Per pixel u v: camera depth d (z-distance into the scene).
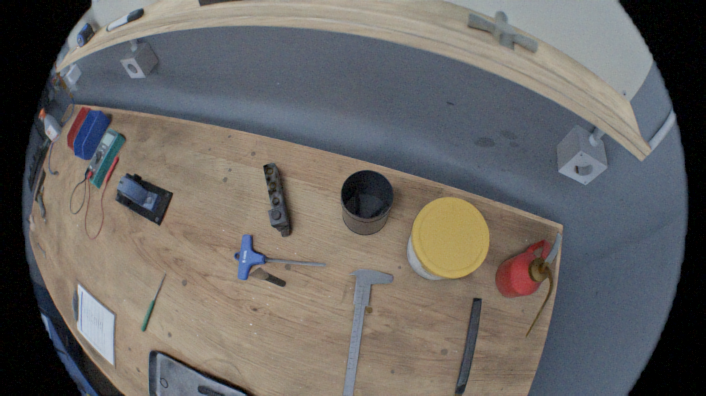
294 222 0.546
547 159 0.438
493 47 0.191
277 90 0.514
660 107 0.168
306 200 0.561
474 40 0.192
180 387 0.415
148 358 0.409
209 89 0.558
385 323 0.484
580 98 0.187
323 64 0.421
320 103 0.521
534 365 0.438
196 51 0.439
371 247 0.531
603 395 0.363
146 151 0.607
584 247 0.685
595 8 0.136
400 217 0.550
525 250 0.525
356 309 0.487
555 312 0.897
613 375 0.377
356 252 0.527
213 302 0.490
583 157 0.324
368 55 0.380
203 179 0.577
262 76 0.483
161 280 0.499
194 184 0.573
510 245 0.529
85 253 0.506
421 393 0.435
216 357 0.451
